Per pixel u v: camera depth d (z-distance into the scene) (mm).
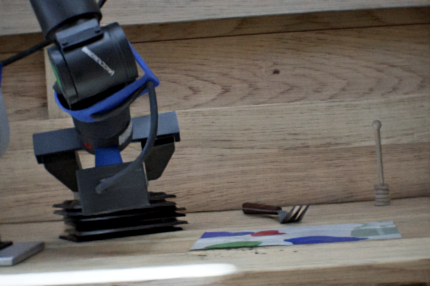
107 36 1002
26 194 1496
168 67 1533
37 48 1188
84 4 1010
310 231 1184
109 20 1480
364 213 1330
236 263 989
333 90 1528
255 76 1530
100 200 1075
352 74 1526
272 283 943
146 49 1533
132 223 1277
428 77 1523
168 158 1176
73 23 1007
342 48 1525
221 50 1530
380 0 1469
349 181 1483
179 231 1277
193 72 1532
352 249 1025
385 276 940
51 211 1496
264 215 1392
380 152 1412
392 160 1481
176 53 1532
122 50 1000
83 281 948
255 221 1329
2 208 1498
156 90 1535
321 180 1484
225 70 1531
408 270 939
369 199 1484
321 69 1527
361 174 1483
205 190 1489
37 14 1021
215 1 1475
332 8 1471
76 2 1007
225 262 1000
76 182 1186
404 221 1216
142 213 1268
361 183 1483
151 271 974
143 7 1478
